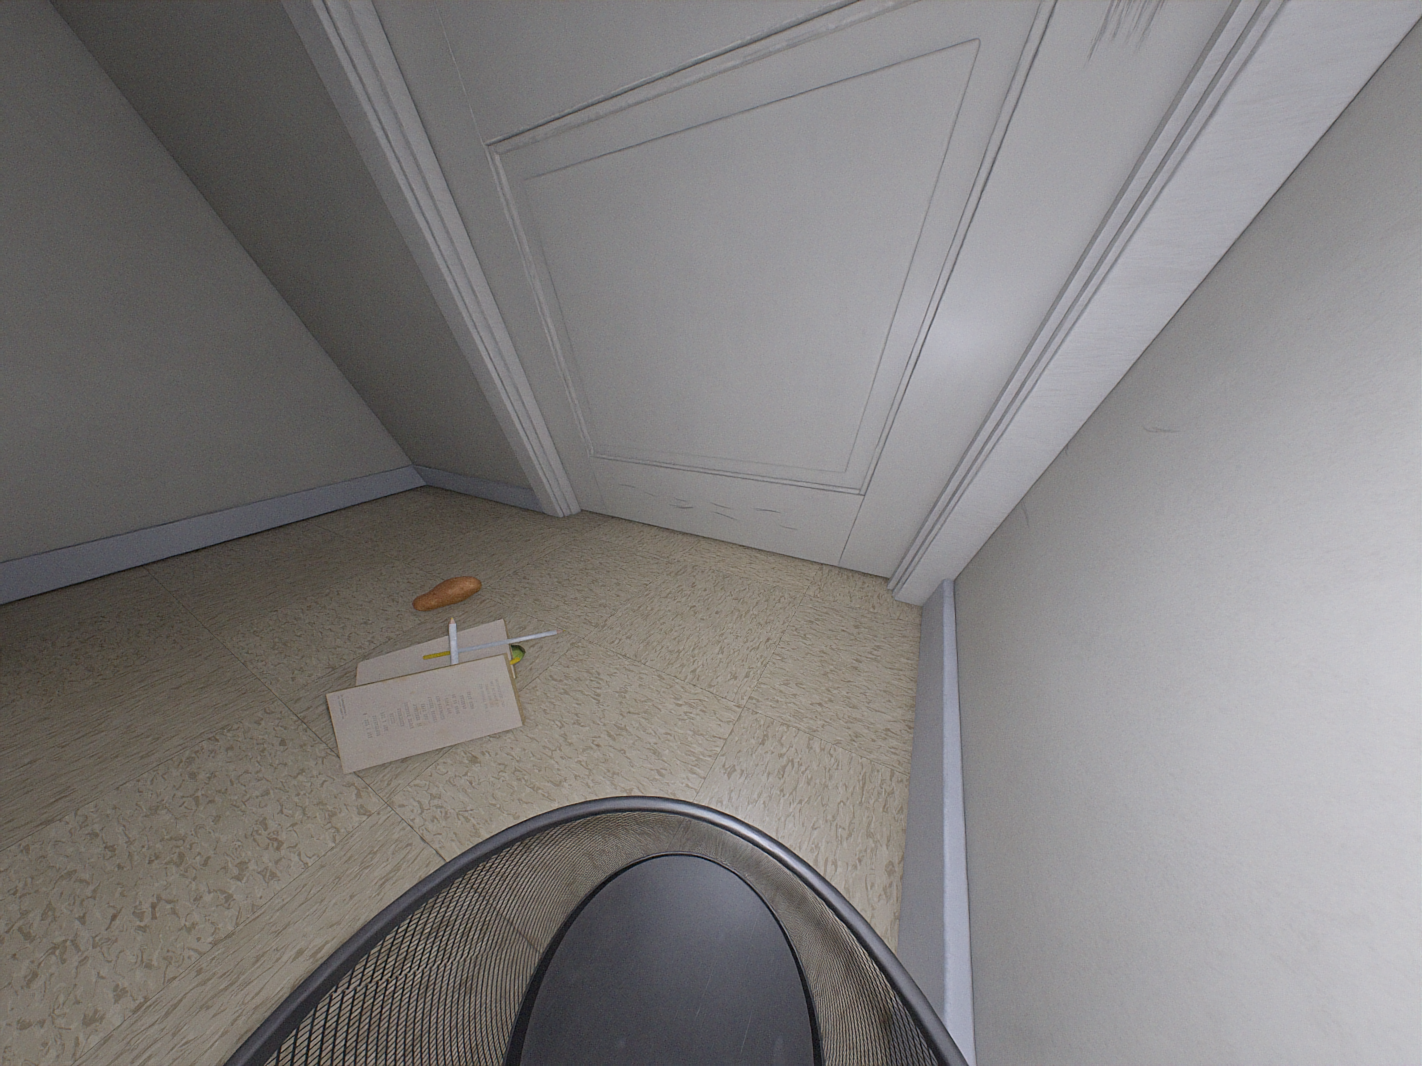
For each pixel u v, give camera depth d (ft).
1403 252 0.499
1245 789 0.430
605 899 1.005
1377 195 0.565
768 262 1.441
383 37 1.441
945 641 1.491
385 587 2.382
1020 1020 0.580
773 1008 0.834
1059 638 0.871
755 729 1.449
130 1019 0.846
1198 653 0.545
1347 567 0.422
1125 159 0.933
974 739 1.055
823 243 1.327
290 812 1.222
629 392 2.210
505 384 2.398
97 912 1.012
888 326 1.417
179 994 0.878
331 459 3.419
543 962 0.873
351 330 2.731
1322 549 0.452
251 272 2.664
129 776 1.339
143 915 1.004
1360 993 0.305
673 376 1.996
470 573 2.509
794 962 0.895
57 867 1.103
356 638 1.961
